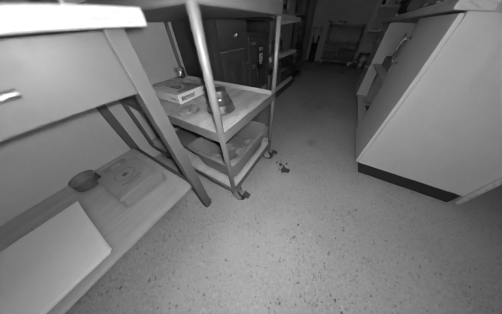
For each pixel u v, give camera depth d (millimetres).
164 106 700
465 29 447
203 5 283
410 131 707
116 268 602
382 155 853
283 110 1755
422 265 600
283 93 2199
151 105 370
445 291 533
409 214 774
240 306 521
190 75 1110
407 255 631
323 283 568
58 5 181
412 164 796
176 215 784
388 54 1505
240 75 1118
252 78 1316
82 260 443
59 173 697
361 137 1022
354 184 931
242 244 678
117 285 560
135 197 614
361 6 3223
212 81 356
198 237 701
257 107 631
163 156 1146
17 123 204
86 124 731
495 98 499
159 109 392
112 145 865
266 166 1058
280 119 1586
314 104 1887
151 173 655
